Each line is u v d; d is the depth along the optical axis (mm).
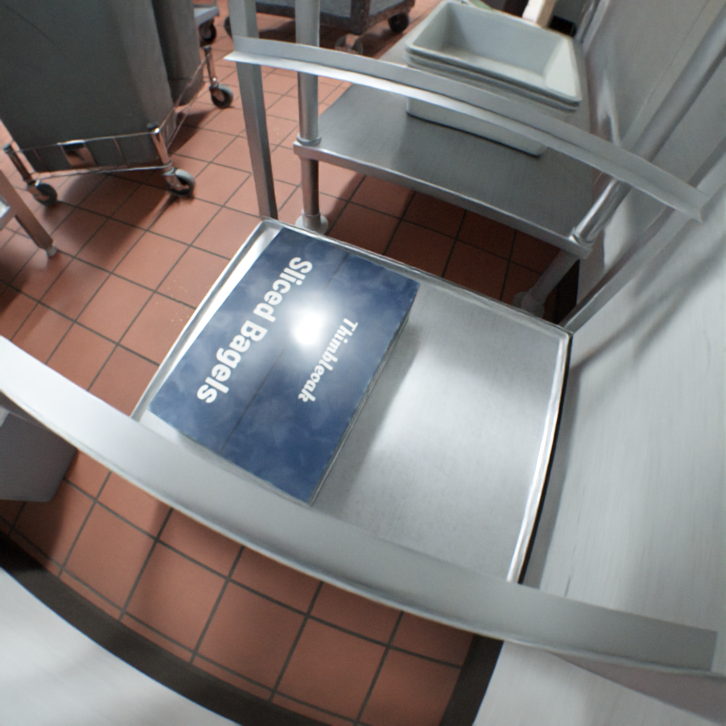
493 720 400
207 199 962
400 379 570
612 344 571
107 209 929
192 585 578
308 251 534
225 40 1454
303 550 177
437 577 176
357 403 444
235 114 1153
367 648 560
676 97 376
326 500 487
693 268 404
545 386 585
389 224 965
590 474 496
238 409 428
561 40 805
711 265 368
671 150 518
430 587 173
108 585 555
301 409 435
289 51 379
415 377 574
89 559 570
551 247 991
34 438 522
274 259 523
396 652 560
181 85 918
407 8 1427
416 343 599
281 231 547
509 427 551
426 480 509
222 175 1008
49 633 385
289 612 577
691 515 284
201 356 452
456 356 595
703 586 233
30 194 948
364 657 553
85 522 597
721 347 320
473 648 561
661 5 630
